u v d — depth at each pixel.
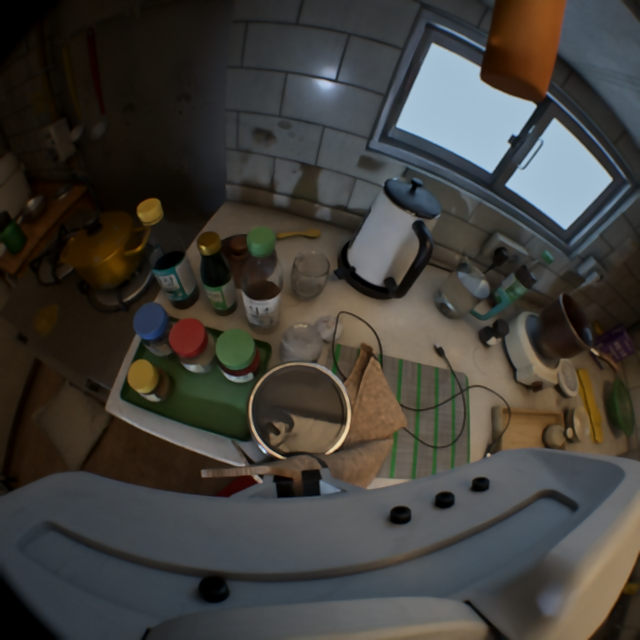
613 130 0.231
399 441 0.392
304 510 0.058
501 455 0.081
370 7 0.198
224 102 0.359
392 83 0.337
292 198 0.566
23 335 0.276
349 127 0.409
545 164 0.415
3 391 0.410
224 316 0.420
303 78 0.325
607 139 0.263
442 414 0.439
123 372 0.308
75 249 0.276
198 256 0.466
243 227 0.540
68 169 0.419
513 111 0.364
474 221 0.549
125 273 0.367
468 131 0.442
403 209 0.376
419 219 0.385
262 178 0.530
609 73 0.107
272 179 0.531
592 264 0.505
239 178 0.530
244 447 0.324
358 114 0.383
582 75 0.173
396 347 0.490
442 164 0.494
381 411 0.375
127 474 0.718
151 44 0.201
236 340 0.316
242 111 0.381
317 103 0.369
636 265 0.470
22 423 0.506
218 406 0.340
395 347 0.489
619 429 0.590
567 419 0.494
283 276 0.501
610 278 0.556
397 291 0.446
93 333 0.342
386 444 0.318
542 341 0.489
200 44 0.236
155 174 0.504
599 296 0.638
